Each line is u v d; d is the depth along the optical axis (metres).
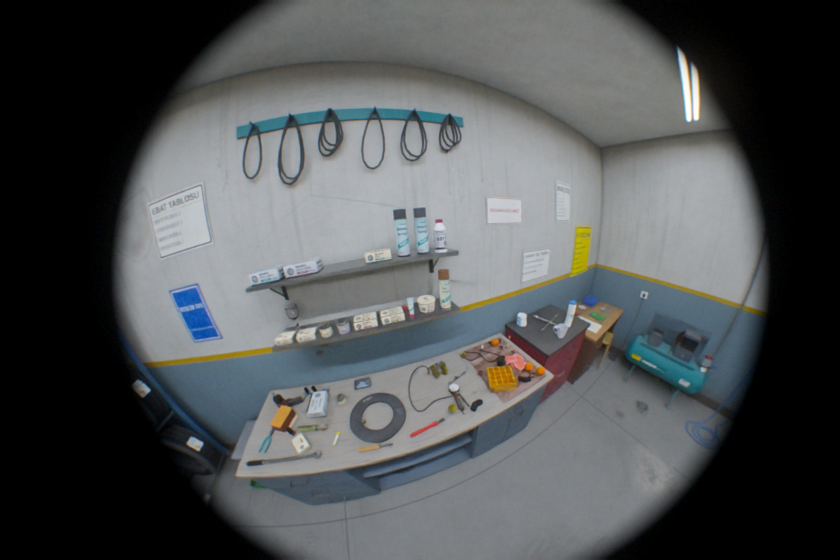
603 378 1.557
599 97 0.733
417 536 0.522
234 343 0.702
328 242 0.839
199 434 0.503
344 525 0.526
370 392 0.986
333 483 0.557
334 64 0.526
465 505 0.724
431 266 1.101
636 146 1.142
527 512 0.600
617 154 1.386
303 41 0.338
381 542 0.463
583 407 1.309
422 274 1.101
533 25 0.357
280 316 0.814
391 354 1.173
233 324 0.685
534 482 0.797
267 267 0.662
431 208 1.007
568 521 0.457
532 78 0.737
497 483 0.854
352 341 1.036
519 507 0.647
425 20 0.379
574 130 1.292
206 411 0.622
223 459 0.620
